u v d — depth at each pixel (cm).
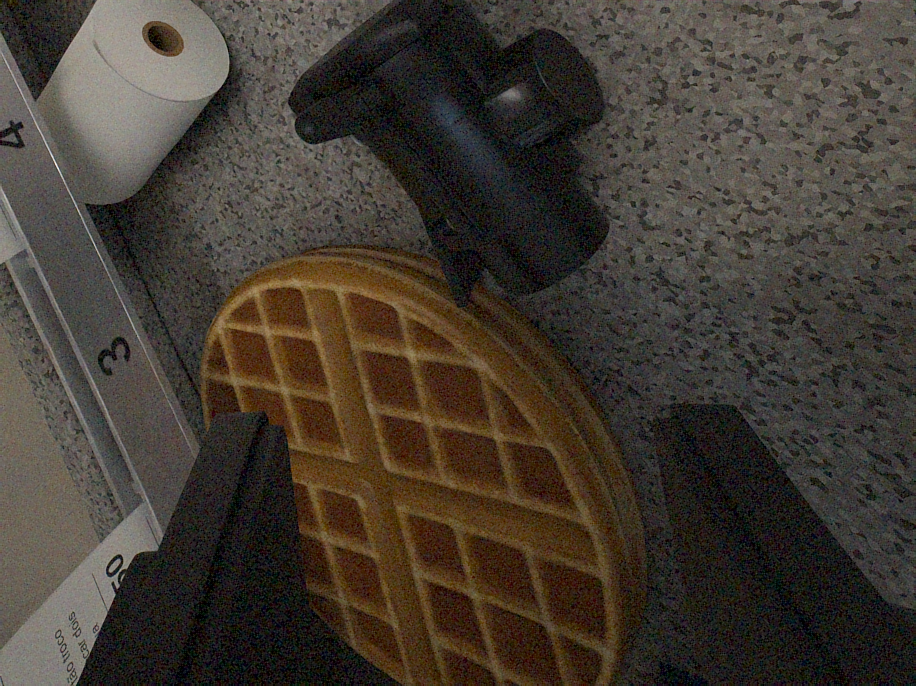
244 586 7.3
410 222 35.2
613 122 29.4
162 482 31.2
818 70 25.6
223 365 38.2
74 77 34.8
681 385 30.6
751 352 29.0
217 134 40.0
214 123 39.9
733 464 7.7
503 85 26.5
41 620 28.2
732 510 7.4
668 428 8.5
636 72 28.5
